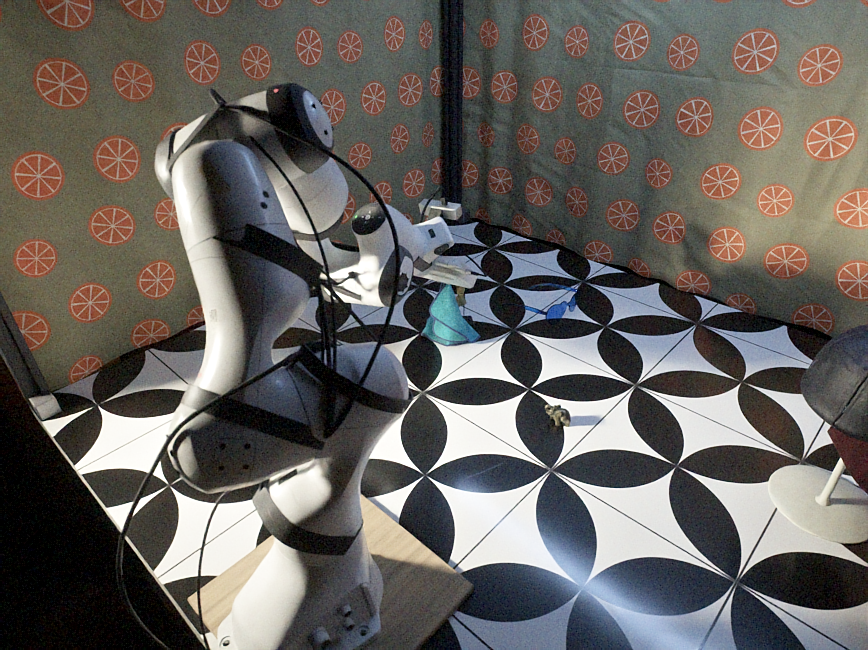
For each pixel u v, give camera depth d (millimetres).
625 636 768
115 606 1706
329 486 644
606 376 1221
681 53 1288
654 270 1555
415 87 1650
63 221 1127
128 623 1662
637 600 808
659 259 1534
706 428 1087
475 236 1811
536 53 1527
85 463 1043
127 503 966
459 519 926
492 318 1416
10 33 971
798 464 1010
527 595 817
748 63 1207
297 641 697
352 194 1643
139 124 1164
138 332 1323
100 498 976
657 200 1462
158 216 1259
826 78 1128
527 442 1065
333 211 853
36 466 1469
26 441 1429
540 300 1482
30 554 1858
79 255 1172
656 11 1294
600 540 889
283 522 653
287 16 1300
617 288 1526
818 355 843
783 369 1230
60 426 1125
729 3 1193
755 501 946
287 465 589
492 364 1262
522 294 1509
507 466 1017
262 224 589
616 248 1612
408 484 987
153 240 1265
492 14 1565
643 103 1398
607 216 1577
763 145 1255
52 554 1837
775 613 791
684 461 1020
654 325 1377
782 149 1223
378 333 1371
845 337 809
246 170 595
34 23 986
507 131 1707
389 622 774
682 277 1493
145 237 1247
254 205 587
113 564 1749
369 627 759
